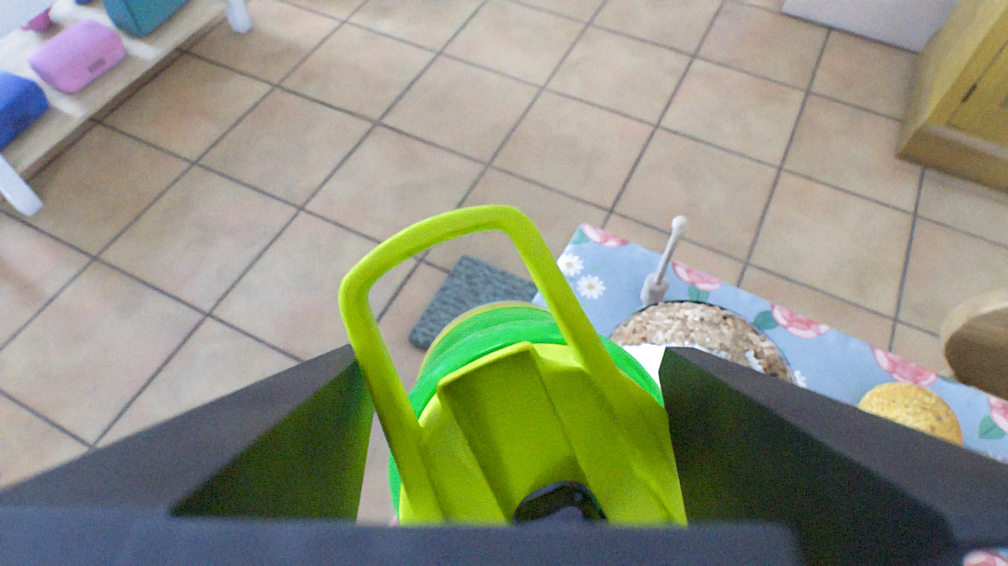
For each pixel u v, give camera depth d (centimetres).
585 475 14.3
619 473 14.3
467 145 174.5
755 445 9.8
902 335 143.4
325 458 10.6
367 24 203.5
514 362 14.2
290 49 196.4
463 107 182.7
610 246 60.8
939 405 48.4
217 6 188.9
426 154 172.5
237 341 140.9
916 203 165.2
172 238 156.2
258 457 7.6
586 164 171.1
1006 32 140.5
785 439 8.7
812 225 160.5
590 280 58.6
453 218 12.4
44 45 166.7
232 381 135.6
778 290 149.7
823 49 199.6
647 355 45.0
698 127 179.4
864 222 161.3
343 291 12.4
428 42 198.8
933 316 146.3
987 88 151.0
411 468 13.2
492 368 14.1
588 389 13.8
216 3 189.8
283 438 8.5
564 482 15.1
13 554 5.2
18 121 156.5
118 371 136.6
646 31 203.0
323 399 10.5
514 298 144.8
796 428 8.4
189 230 157.6
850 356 54.6
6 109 153.7
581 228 61.9
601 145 175.0
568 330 13.1
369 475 125.1
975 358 59.8
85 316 143.9
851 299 148.6
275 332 142.2
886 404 48.9
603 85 188.6
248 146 173.5
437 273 151.3
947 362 61.4
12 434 128.6
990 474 6.6
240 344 140.5
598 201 164.0
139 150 172.4
